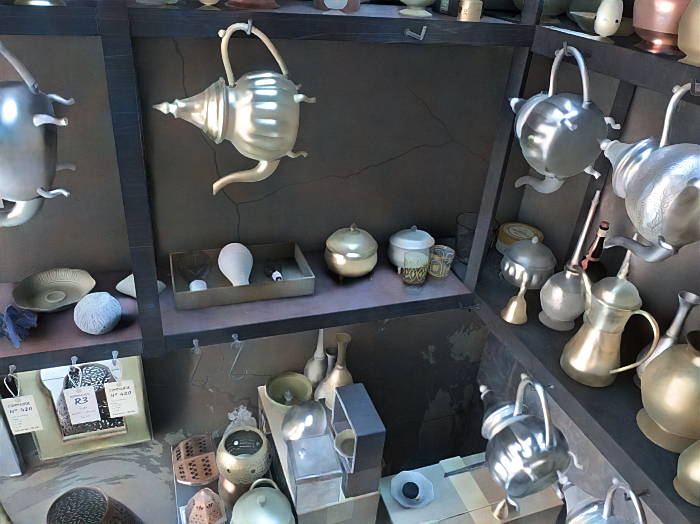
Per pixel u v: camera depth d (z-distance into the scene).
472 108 1.035
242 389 1.197
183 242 0.976
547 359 0.836
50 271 0.901
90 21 0.578
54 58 0.767
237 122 0.619
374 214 1.082
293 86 0.637
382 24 0.684
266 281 0.959
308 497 0.907
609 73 0.644
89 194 0.879
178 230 0.962
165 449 1.211
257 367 1.179
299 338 1.178
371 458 0.894
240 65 0.858
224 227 0.988
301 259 0.992
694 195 0.499
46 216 0.873
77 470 1.158
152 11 0.593
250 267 0.940
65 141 0.827
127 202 0.686
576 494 0.729
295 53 0.876
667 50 0.632
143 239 0.718
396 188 1.069
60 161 0.839
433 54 0.955
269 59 0.868
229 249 0.933
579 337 0.791
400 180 1.063
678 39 0.570
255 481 0.975
